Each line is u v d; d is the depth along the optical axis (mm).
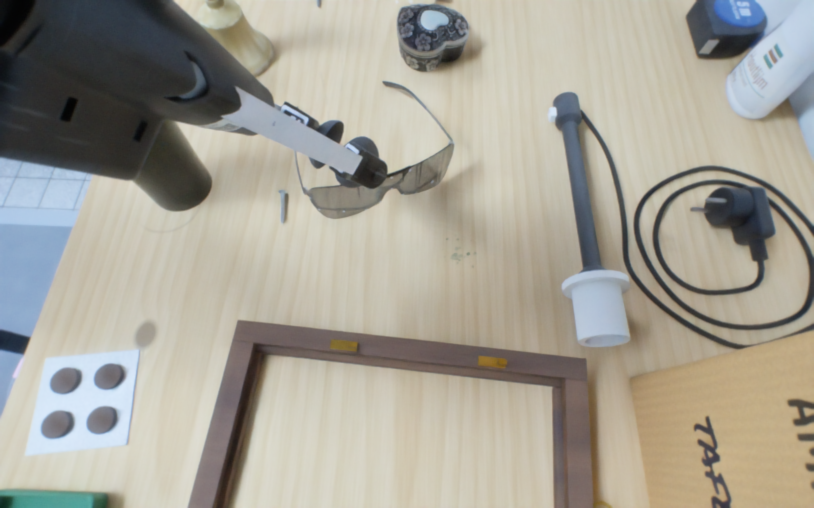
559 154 438
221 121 170
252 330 348
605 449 333
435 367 347
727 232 407
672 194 417
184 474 322
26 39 111
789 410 208
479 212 411
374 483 322
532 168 431
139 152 157
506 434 336
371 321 369
